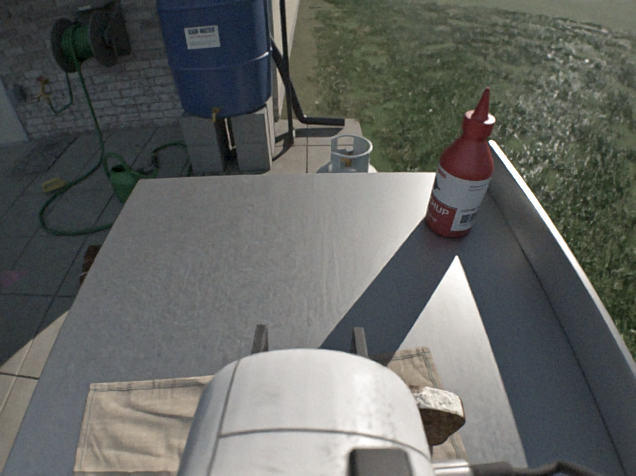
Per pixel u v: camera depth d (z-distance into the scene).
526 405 0.294
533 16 6.715
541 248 0.391
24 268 1.602
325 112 2.750
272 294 0.392
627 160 2.294
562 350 0.331
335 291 0.394
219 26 1.499
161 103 2.527
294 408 0.088
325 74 3.397
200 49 1.560
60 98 2.423
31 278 1.555
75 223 1.846
